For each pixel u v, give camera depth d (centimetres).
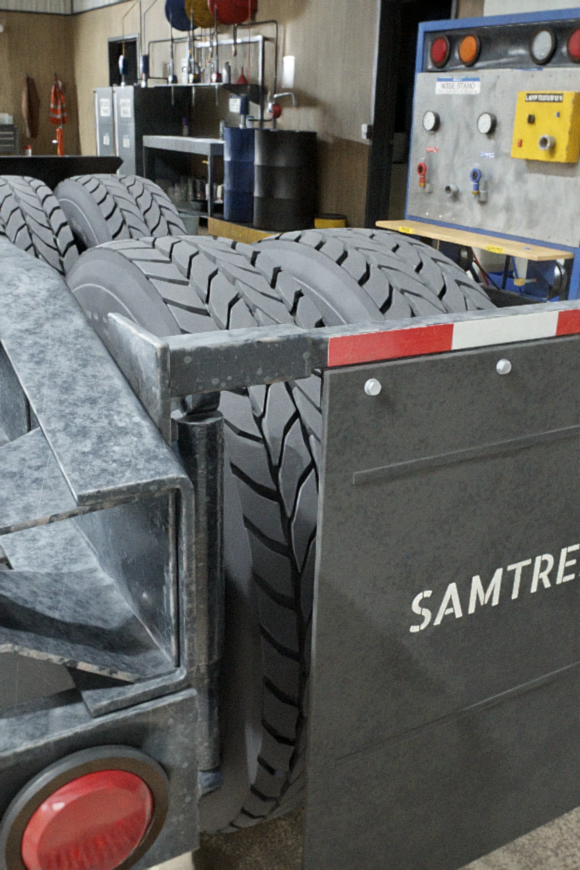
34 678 96.0
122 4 1173.2
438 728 105.9
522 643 109.0
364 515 87.8
